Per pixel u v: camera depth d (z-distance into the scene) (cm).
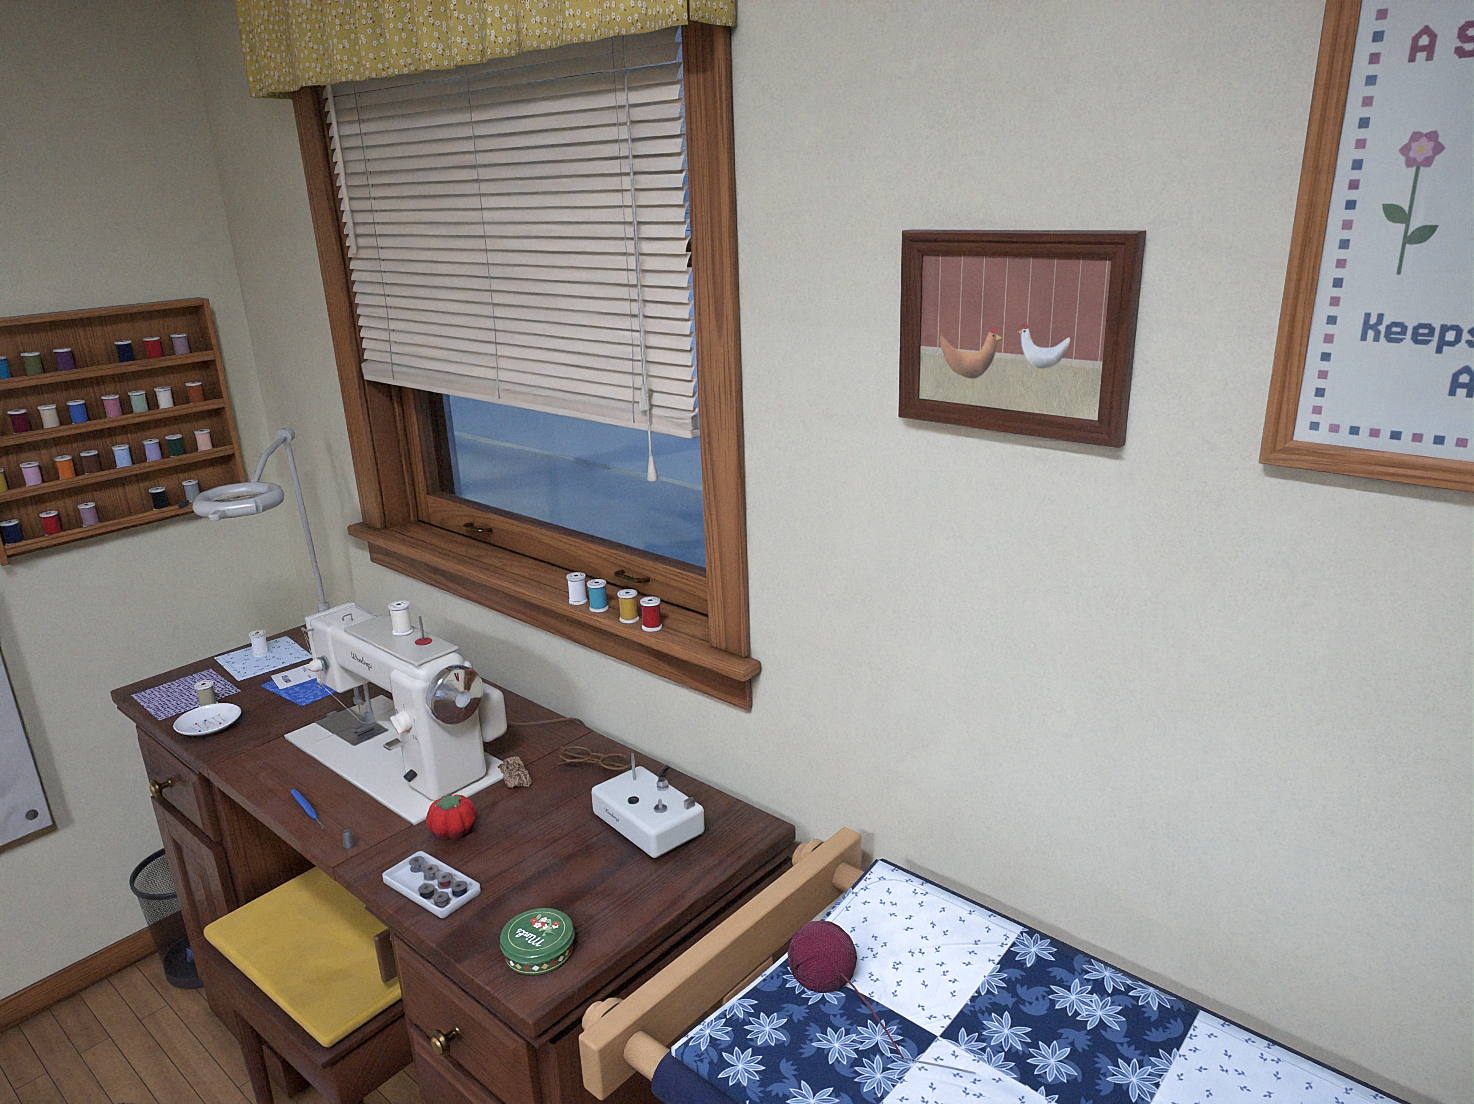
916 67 103.5
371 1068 153.3
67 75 187.5
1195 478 96.5
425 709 144.2
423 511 205.8
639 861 135.4
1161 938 112.9
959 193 104.2
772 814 150.7
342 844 141.2
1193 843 107.2
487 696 153.4
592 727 175.8
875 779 134.9
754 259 124.0
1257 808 101.5
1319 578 91.7
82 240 194.6
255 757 163.9
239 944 165.5
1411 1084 99.0
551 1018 112.2
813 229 117.2
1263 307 88.6
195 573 223.0
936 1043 101.1
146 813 225.7
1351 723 93.4
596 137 135.5
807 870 126.9
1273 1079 94.4
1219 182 88.1
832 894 130.9
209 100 203.7
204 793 172.8
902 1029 102.9
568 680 176.6
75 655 208.4
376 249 178.9
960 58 100.2
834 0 107.4
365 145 171.4
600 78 132.6
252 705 180.7
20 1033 211.3
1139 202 92.9
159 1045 207.1
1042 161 97.7
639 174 133.1
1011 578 112.7
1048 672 113.0
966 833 127.2
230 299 216.8
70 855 215.6
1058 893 120.5
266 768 160.6
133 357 201.9
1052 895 121.1
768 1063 99.5
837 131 111.5
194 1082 198.1
